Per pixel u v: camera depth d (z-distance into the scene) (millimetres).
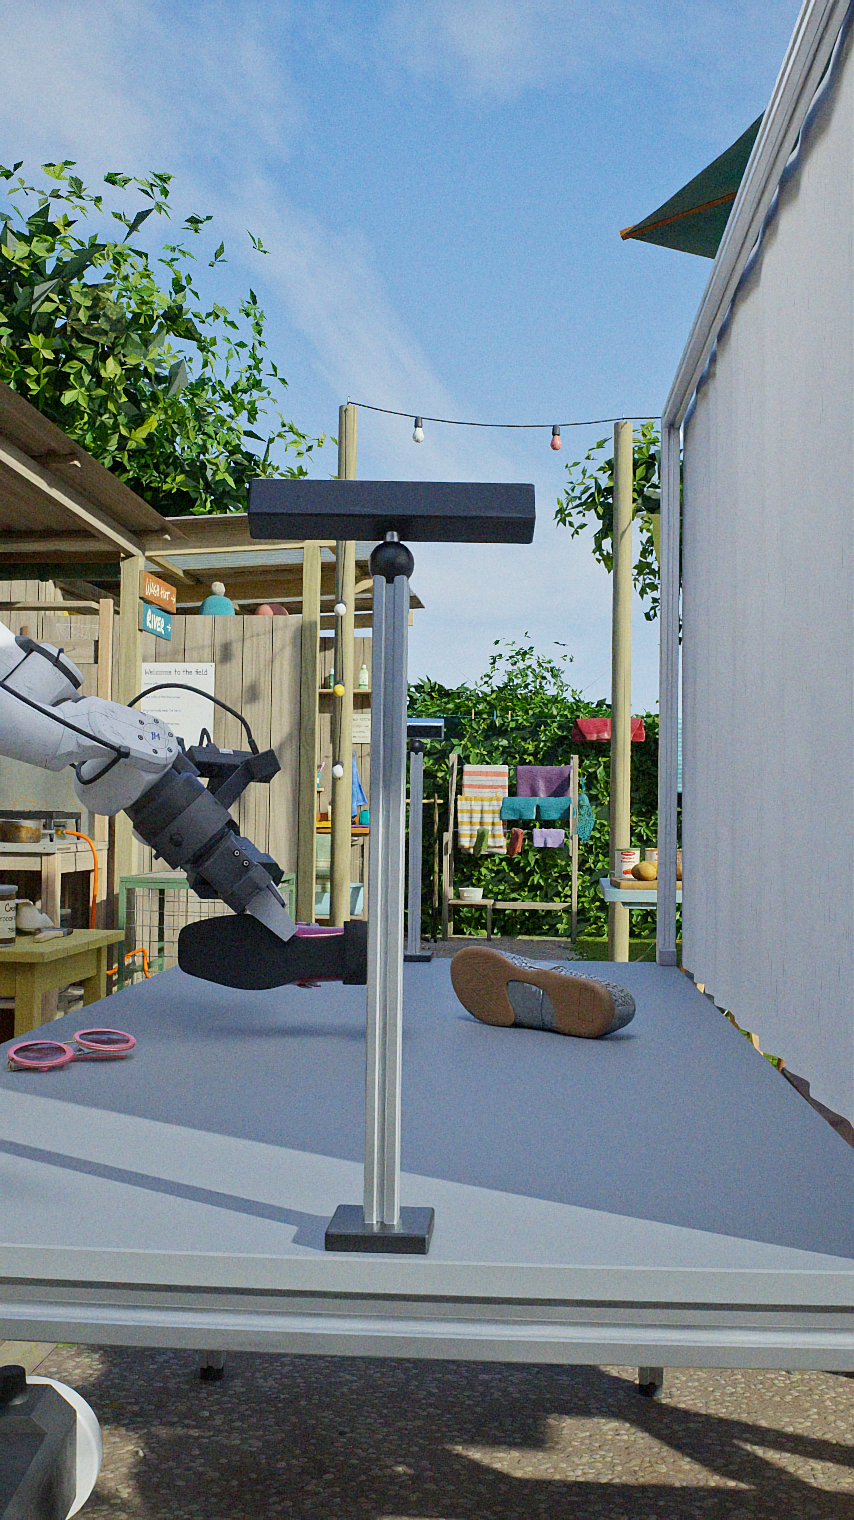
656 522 5580
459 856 11476
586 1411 2351
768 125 1379
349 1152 1081
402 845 862
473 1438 2242
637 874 4160
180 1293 840
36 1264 835
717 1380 2485
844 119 1221
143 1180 988
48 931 3009
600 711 11423
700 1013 1855
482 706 11455
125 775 1574
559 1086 1353
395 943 859
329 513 859
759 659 1705
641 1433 2266
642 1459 2173
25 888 5504
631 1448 2211
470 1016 1804
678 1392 2432
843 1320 817
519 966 1712
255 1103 1254
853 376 1186
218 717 6702
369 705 9611
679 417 2410
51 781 5452
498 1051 1545
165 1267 831
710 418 2132
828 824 1292
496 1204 943
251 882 1572
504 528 869
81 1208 915
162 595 5691
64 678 1959
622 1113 1234
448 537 877
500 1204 943
